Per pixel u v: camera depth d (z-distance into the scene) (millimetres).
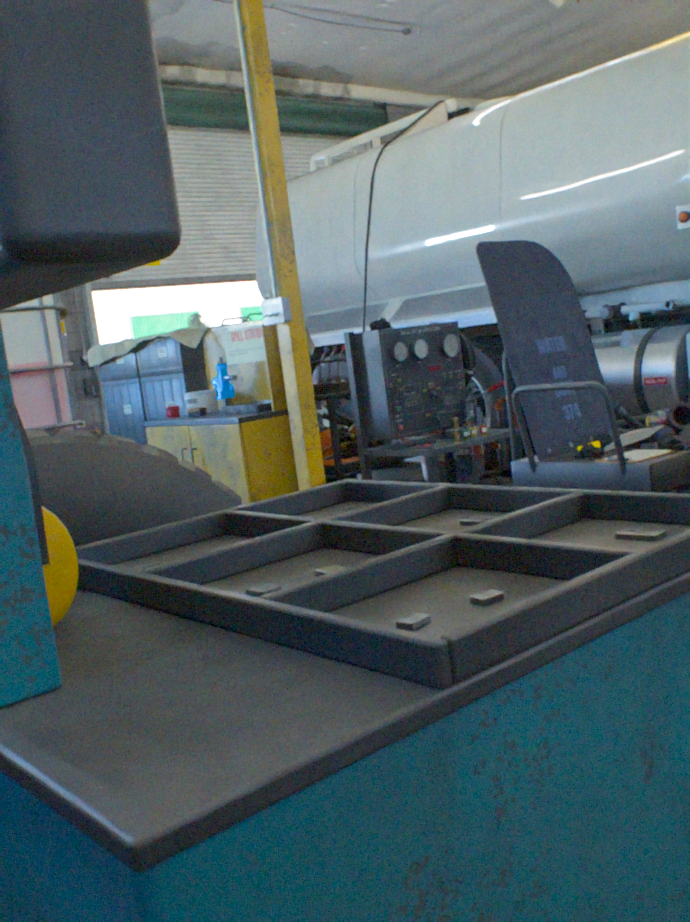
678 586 610
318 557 802
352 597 642
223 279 10941
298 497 1021
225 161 10973
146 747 444
